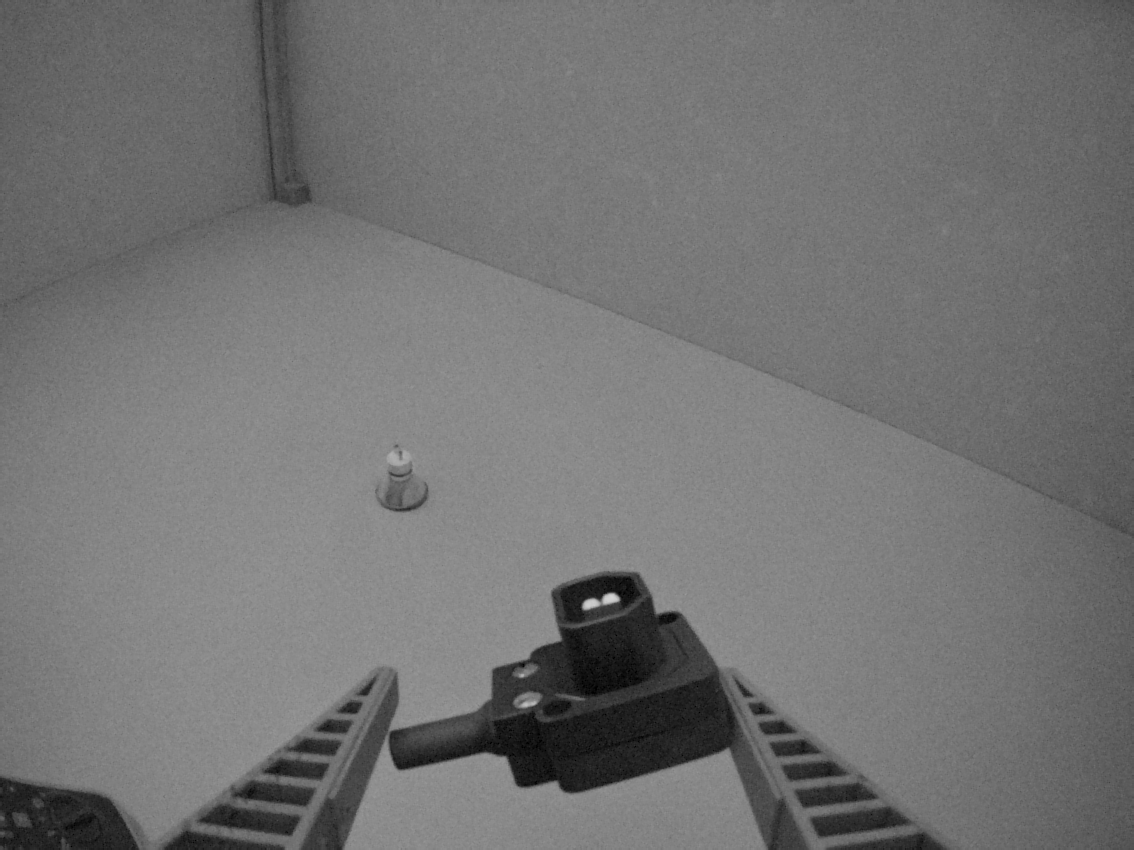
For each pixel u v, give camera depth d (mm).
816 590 621
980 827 431
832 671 550
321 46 1108
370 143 1146
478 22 915
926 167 678
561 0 831
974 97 614
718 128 798
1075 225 606
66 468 676
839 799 115
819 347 851
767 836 115
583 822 444
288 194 1281
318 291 1015
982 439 770
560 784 141
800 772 123
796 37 694
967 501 729
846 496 726
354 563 615
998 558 659
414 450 744
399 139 1103
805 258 810
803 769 123
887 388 819
